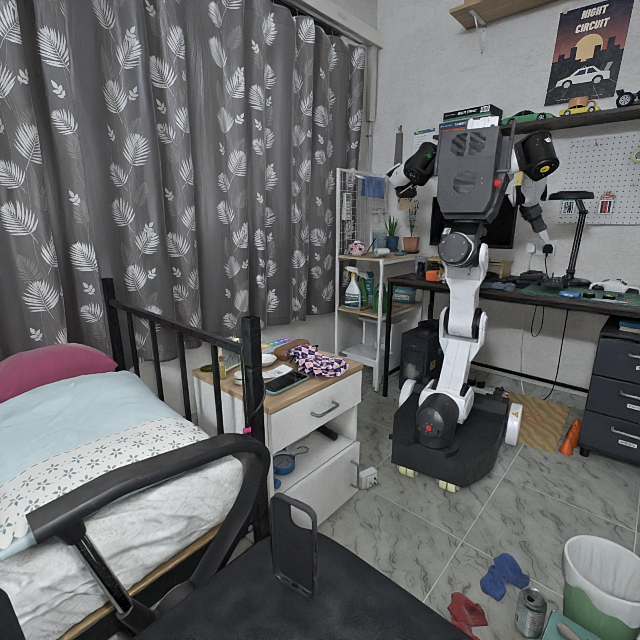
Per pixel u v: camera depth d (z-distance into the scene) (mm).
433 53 2329
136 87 1406
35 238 1280
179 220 1679
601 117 1748
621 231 1900
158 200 1528
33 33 1206
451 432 1492
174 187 1637
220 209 1794
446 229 1471
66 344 1286
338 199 2293
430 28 2312
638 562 951
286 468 1212
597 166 1895
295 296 2328
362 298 2508
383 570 1188
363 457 1746
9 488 684
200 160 1709
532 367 2306
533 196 1568
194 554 866
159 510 787
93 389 1024
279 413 1046
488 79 2159
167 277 1619
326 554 638
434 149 1596
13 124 1189
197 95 1632
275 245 2122
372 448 1814
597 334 2053
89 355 1279
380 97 2618
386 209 2699
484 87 2180
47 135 1293
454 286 1655
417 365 2273
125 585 756
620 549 986
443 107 2353
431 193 2511
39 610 642
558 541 1293
